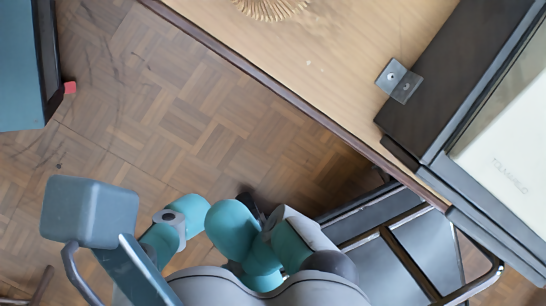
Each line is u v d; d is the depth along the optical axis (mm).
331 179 1605
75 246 115
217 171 1508
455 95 397
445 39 448
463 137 381
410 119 435
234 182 1535
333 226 1325
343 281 165
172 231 273
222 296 154
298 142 1528
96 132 1378
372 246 1383
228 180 1528
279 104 1465
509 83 363
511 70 368
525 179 394
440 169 405
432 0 453
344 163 1592
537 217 422
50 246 1486
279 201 1596
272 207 1599
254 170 1533
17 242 1456
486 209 435
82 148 1387
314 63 455
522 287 2066
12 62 971
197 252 1607
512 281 2029
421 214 1290
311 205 1628
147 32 1300
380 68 470
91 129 1371
